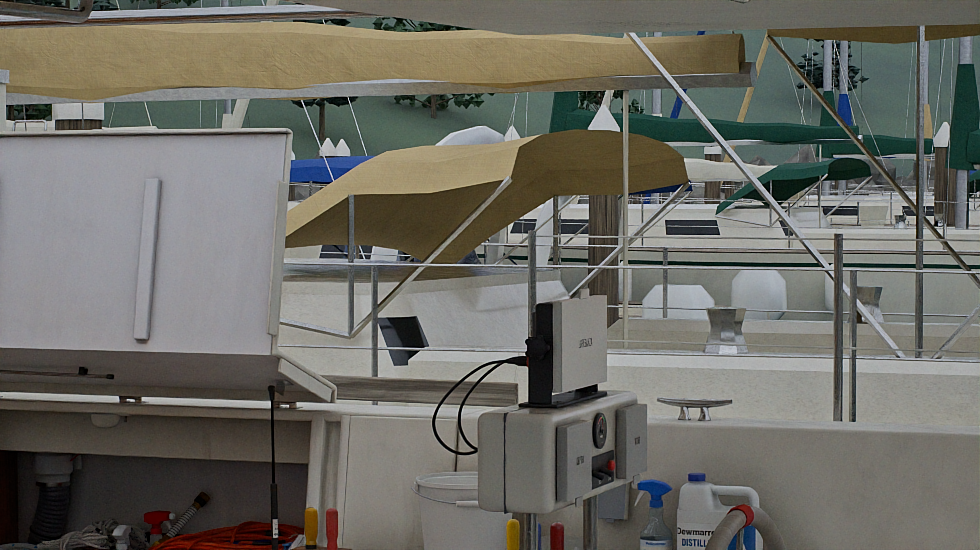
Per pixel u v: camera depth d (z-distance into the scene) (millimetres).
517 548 5679
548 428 3815
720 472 6119
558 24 6024
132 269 6373
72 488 7497
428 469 6398
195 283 6300
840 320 6316
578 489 3874
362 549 6437
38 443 7066
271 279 6176
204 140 6347
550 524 6264
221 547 6829
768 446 6083
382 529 6423
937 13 5639
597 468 4015
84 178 6463
